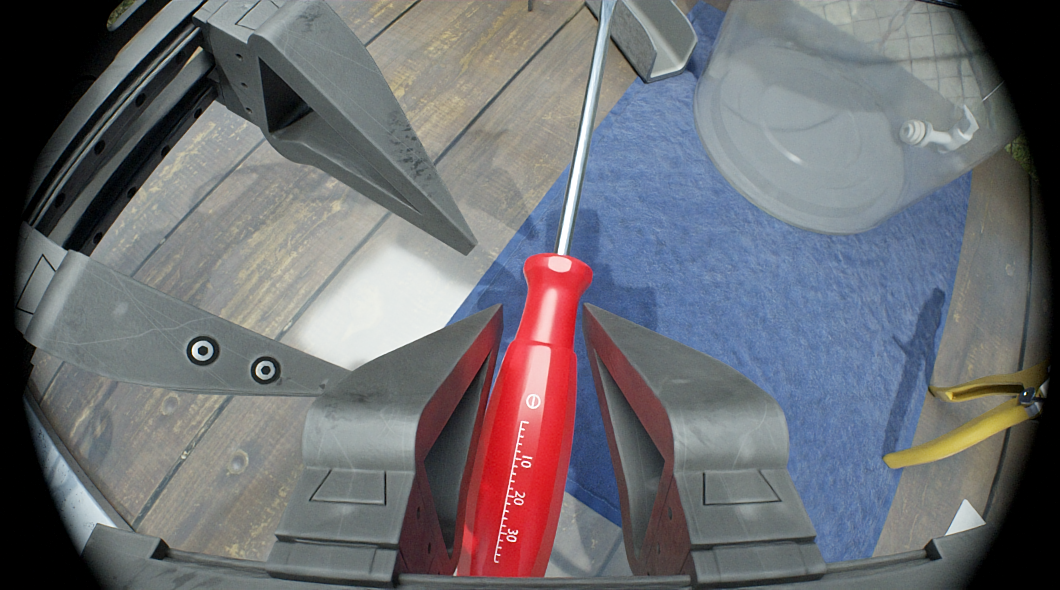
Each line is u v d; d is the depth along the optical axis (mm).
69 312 69
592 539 321
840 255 409
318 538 62
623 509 105
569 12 497
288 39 98
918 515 337
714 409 72
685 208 414
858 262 408
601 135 435
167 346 80
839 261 407
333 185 403
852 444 351
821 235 415
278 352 95
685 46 444
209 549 299
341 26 106
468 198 407
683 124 447
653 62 432
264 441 328
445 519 100
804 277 399
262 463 322
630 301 380
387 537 62
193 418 329
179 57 99
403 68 454
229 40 100
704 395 76
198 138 413
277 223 388
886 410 362
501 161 423
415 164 120
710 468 70
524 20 488
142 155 109
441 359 95
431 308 371
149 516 302
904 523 334
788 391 363
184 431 325
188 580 56
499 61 465
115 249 370
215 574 58
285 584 57
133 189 109
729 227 410
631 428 112
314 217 392
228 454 322
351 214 395
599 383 125
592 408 348
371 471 72
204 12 97
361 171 131
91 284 72
